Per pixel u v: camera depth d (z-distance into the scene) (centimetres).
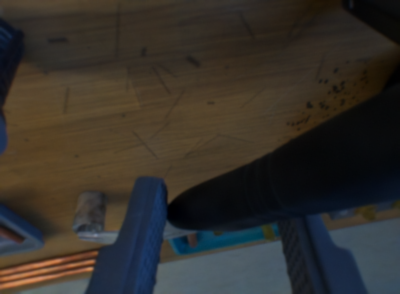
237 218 8.7
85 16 15.5
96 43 16.8
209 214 9.5
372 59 21.7
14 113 19.9
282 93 22.9
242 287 50.4
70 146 23.5
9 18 14.9
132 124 22.8
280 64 20.5
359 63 21.8
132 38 17.0
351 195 6.0
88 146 23.9
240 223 9.1
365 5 14.3
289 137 28.0
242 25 17.6
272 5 16.9
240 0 16.3
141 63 18.5
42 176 26.1
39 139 22.3
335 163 5.6
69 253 41.9
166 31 17.0
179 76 19.8
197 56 18.8
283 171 6.9
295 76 21.7
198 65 19.4
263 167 7.8
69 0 14.7
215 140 26.3
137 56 18.0
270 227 43.8
